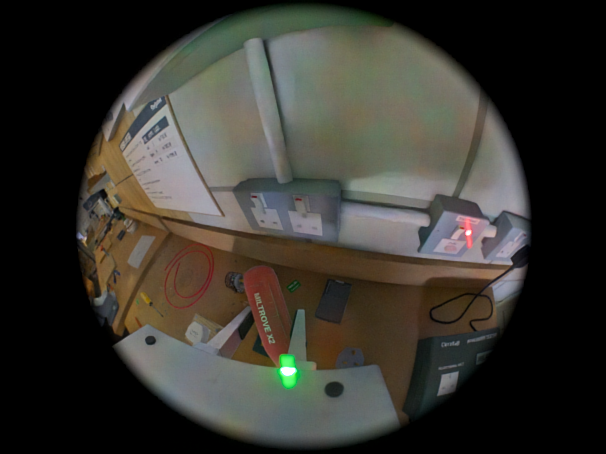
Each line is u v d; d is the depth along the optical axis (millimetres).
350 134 150
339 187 180
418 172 153
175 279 409
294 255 346
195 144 208
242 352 264
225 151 209
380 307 298
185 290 380
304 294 349
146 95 79
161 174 287
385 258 272
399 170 161
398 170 162
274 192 192
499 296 271
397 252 269
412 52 59
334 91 119
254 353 262
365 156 164
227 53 88
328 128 152
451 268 227
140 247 545
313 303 331
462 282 249
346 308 312
